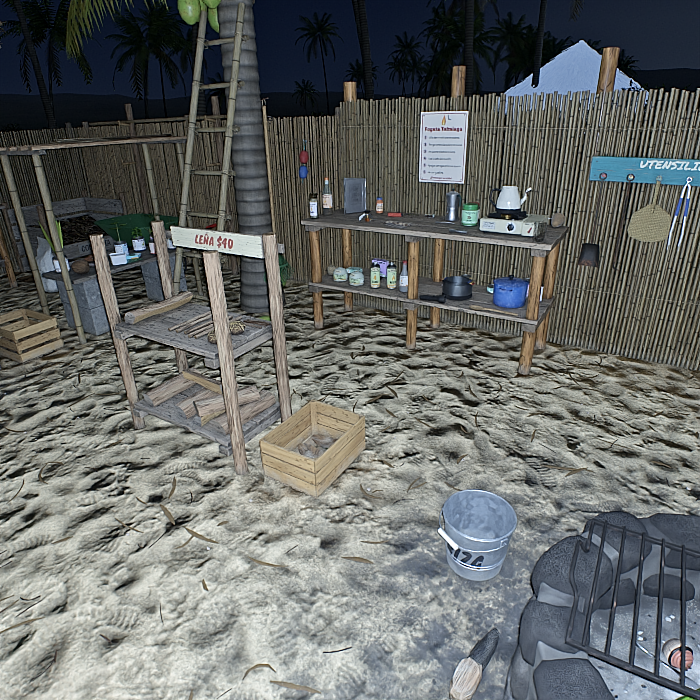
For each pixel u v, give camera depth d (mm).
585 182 2992
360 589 1676
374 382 3012
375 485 2162
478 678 1346
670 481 2118
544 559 1243
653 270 2967
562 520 1937
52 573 1752
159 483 2203
